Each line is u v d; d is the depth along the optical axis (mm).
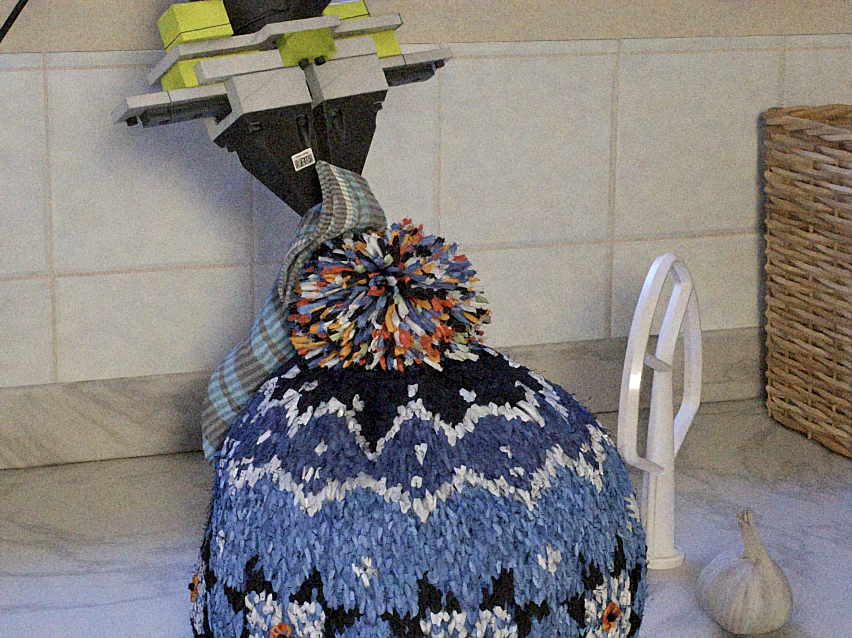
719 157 1571
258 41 994
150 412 1439
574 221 1539
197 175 1424
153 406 1439
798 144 1463
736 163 1578
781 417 1537
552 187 1526
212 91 984
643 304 1172
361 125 1023
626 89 1529
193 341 1451
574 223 1539
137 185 1411
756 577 1109
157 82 999
